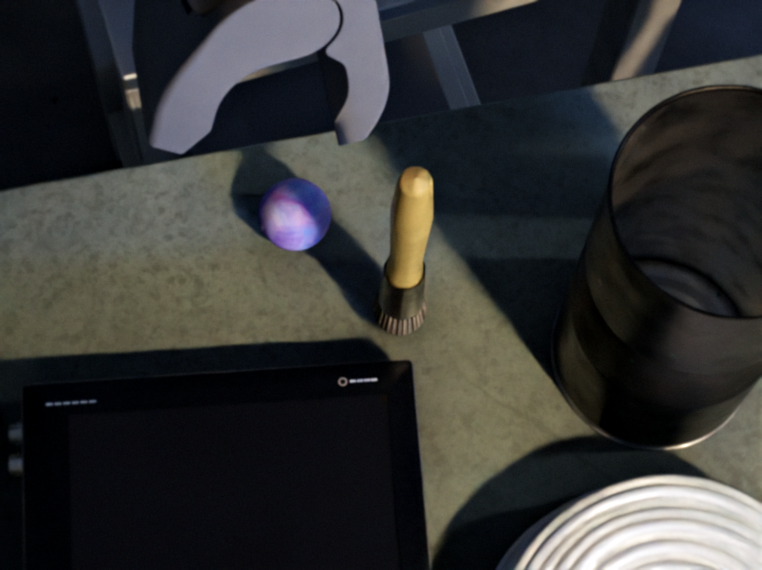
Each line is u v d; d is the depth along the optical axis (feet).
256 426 2.868
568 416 2.999
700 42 6.444
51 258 3.058
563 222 3.113
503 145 3.157
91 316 3.027
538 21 6.449
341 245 3.085
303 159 3.135
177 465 2.842
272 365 3.010
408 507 2.831
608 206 2.416
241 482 2.837
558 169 3.146
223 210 3.098
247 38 2.469
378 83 2.603
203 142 5.352
